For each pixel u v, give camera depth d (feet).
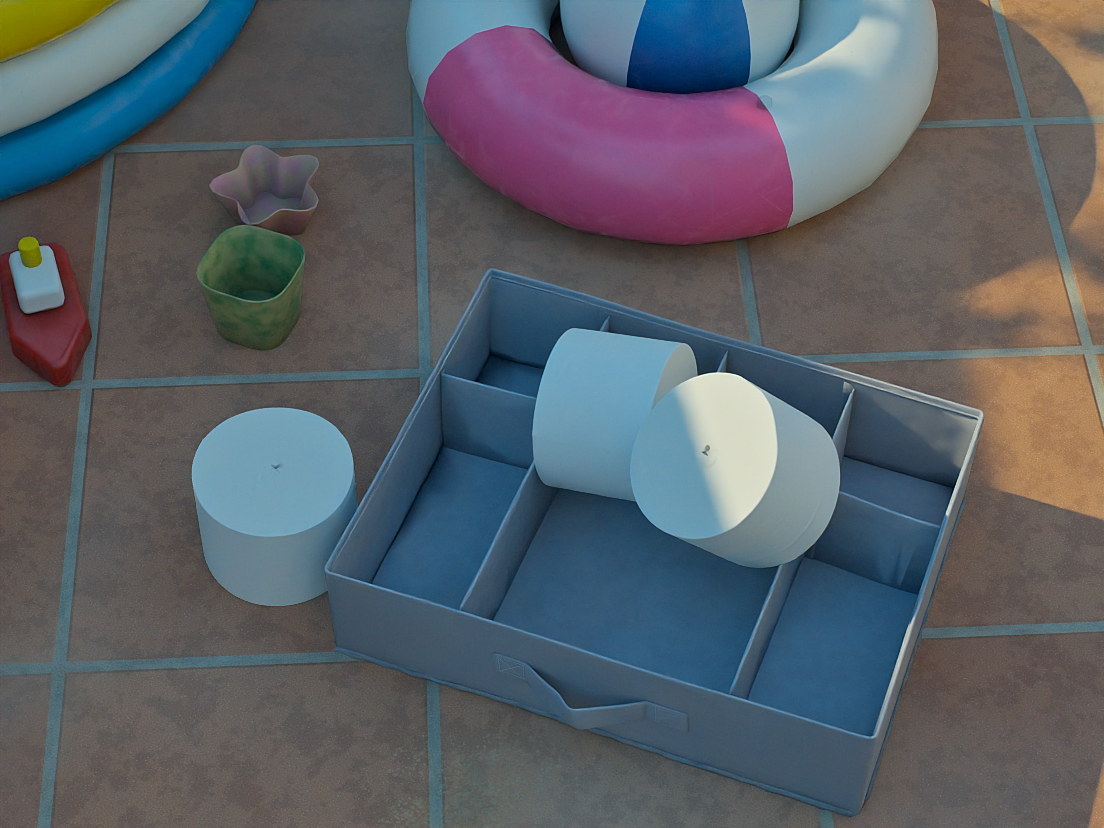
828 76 6.901
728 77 7.010
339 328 6.845
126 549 6.320
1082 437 6.607
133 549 6.321
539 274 6.993
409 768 5.888
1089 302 6.942
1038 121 7.446
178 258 7.021
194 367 6.742
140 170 7.262
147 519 6.387
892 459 6.470
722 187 6.756
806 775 5.751
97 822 5.780
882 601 6.215
